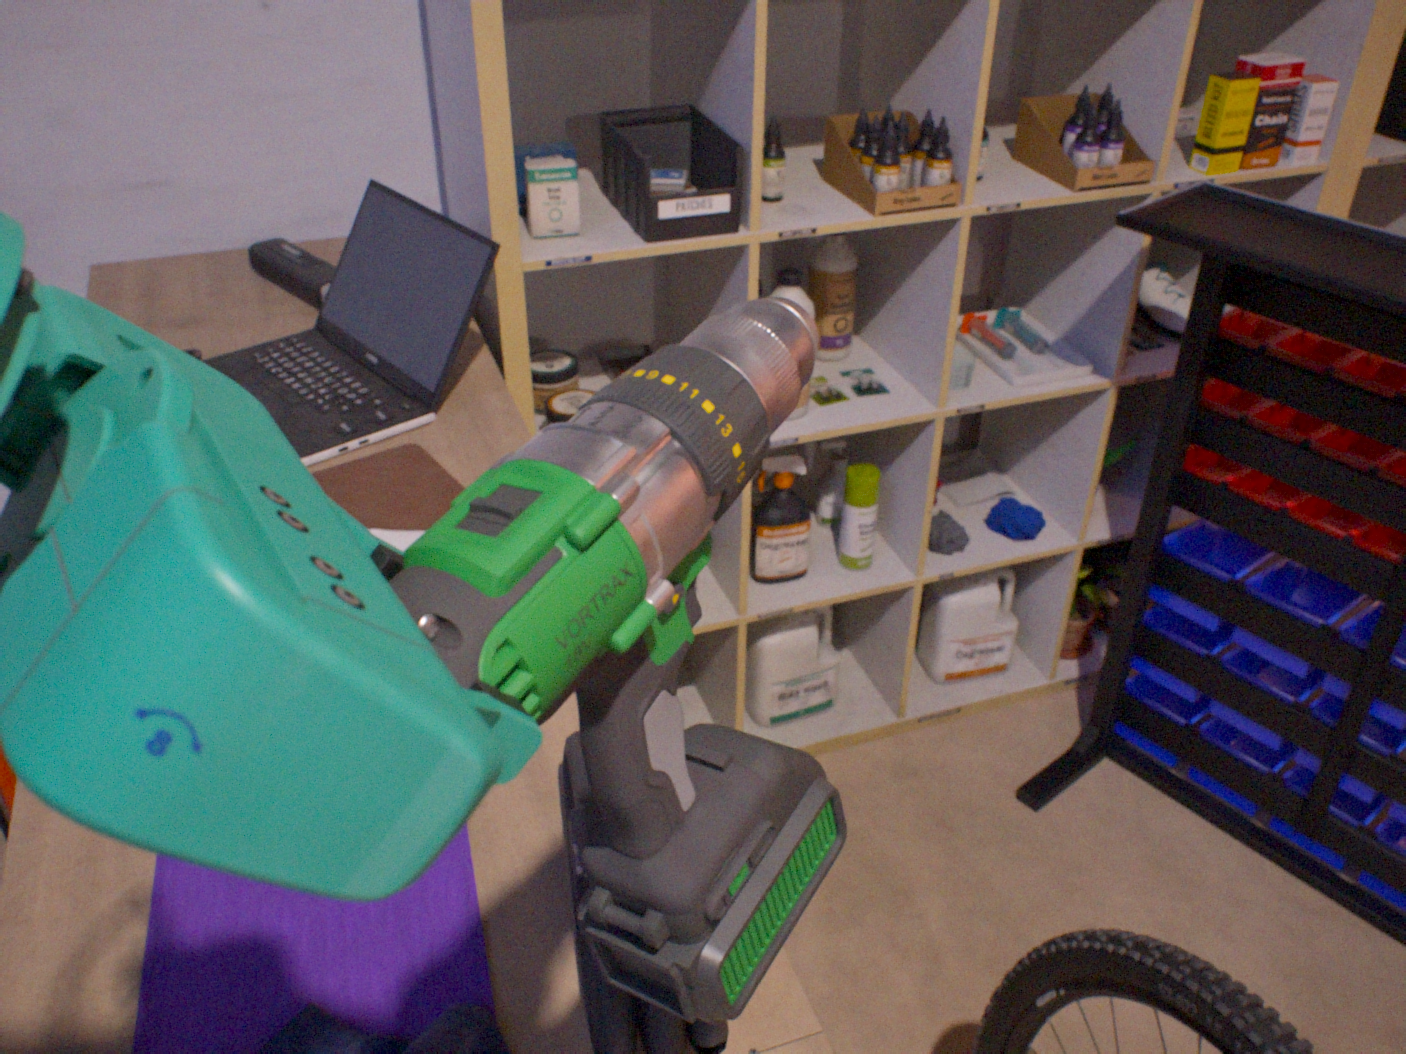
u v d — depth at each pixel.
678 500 0.363
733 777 0.448
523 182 1.798
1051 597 2.496
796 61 2.173
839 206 1.874
